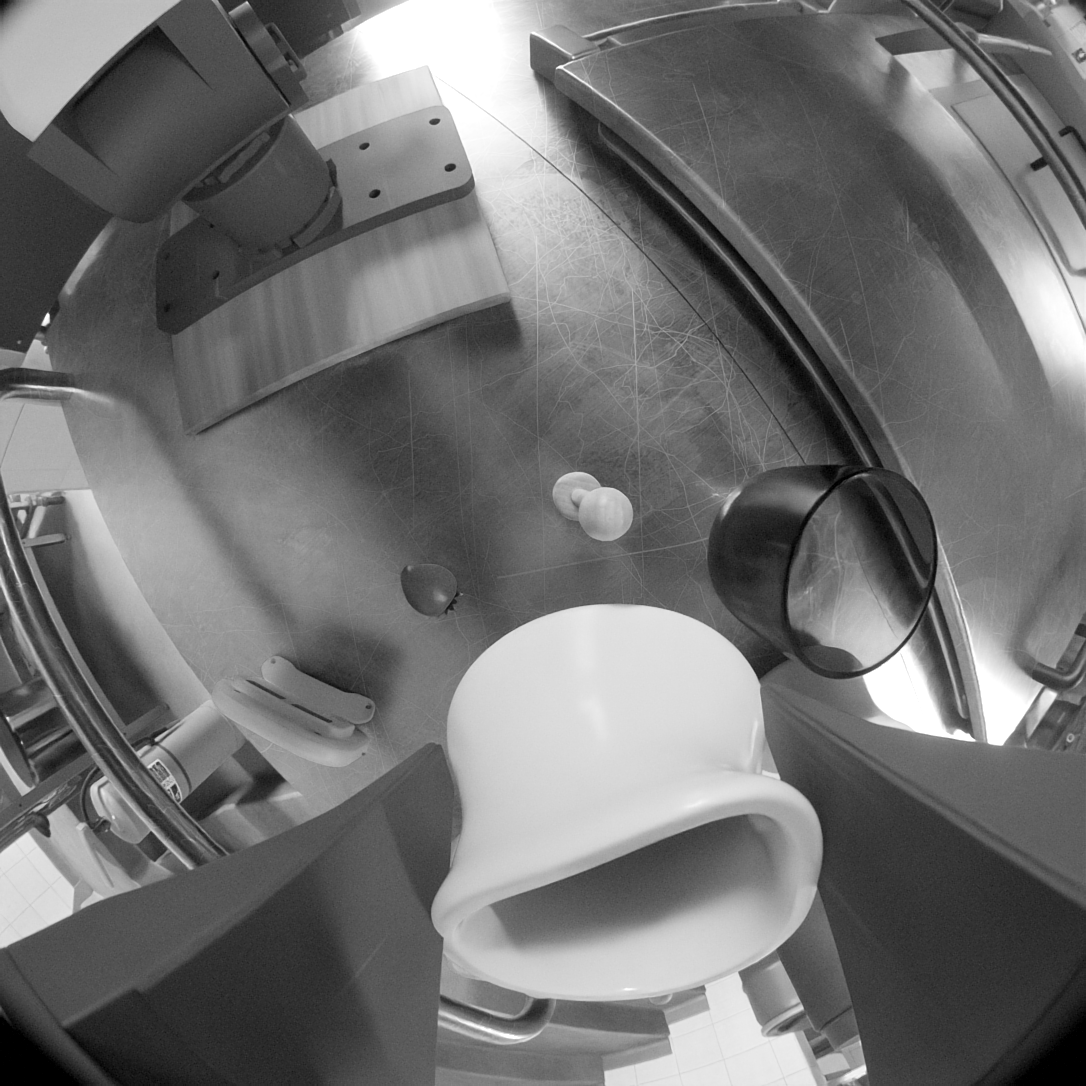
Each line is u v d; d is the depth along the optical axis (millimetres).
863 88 146
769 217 157
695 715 75
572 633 95
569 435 198
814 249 158
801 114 150
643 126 152
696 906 70
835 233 157
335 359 185
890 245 157
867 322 161
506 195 186
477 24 171
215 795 1178
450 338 193
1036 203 173
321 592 202
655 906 76
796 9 146
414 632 204
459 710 100
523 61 176
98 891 745
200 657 205
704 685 84
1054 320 160
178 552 199
